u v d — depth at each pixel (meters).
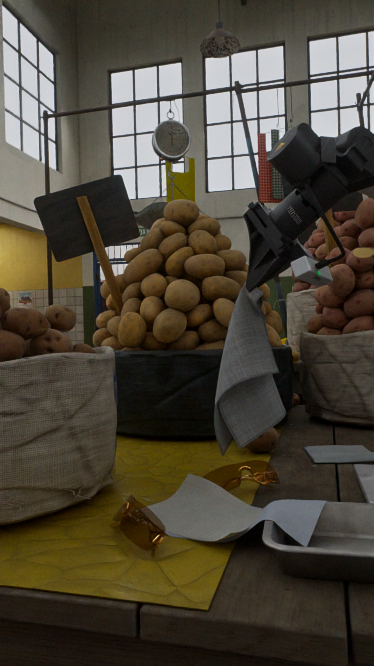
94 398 0.793
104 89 8.591
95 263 8.682
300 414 1.596
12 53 7.057
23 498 0.708
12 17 7.075
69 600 0.533
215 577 0.566
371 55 7.595
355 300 1.356
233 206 8.058
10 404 0.693
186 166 8.245
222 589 0.545
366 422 1.330
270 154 0.741
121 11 8.495
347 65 7.684
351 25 7.570
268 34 7.882
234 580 0.564
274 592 0.536
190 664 0.518
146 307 1.284
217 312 1.248
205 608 0.504
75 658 0.551
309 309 2.015
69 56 8.457
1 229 9.135
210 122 8.233
